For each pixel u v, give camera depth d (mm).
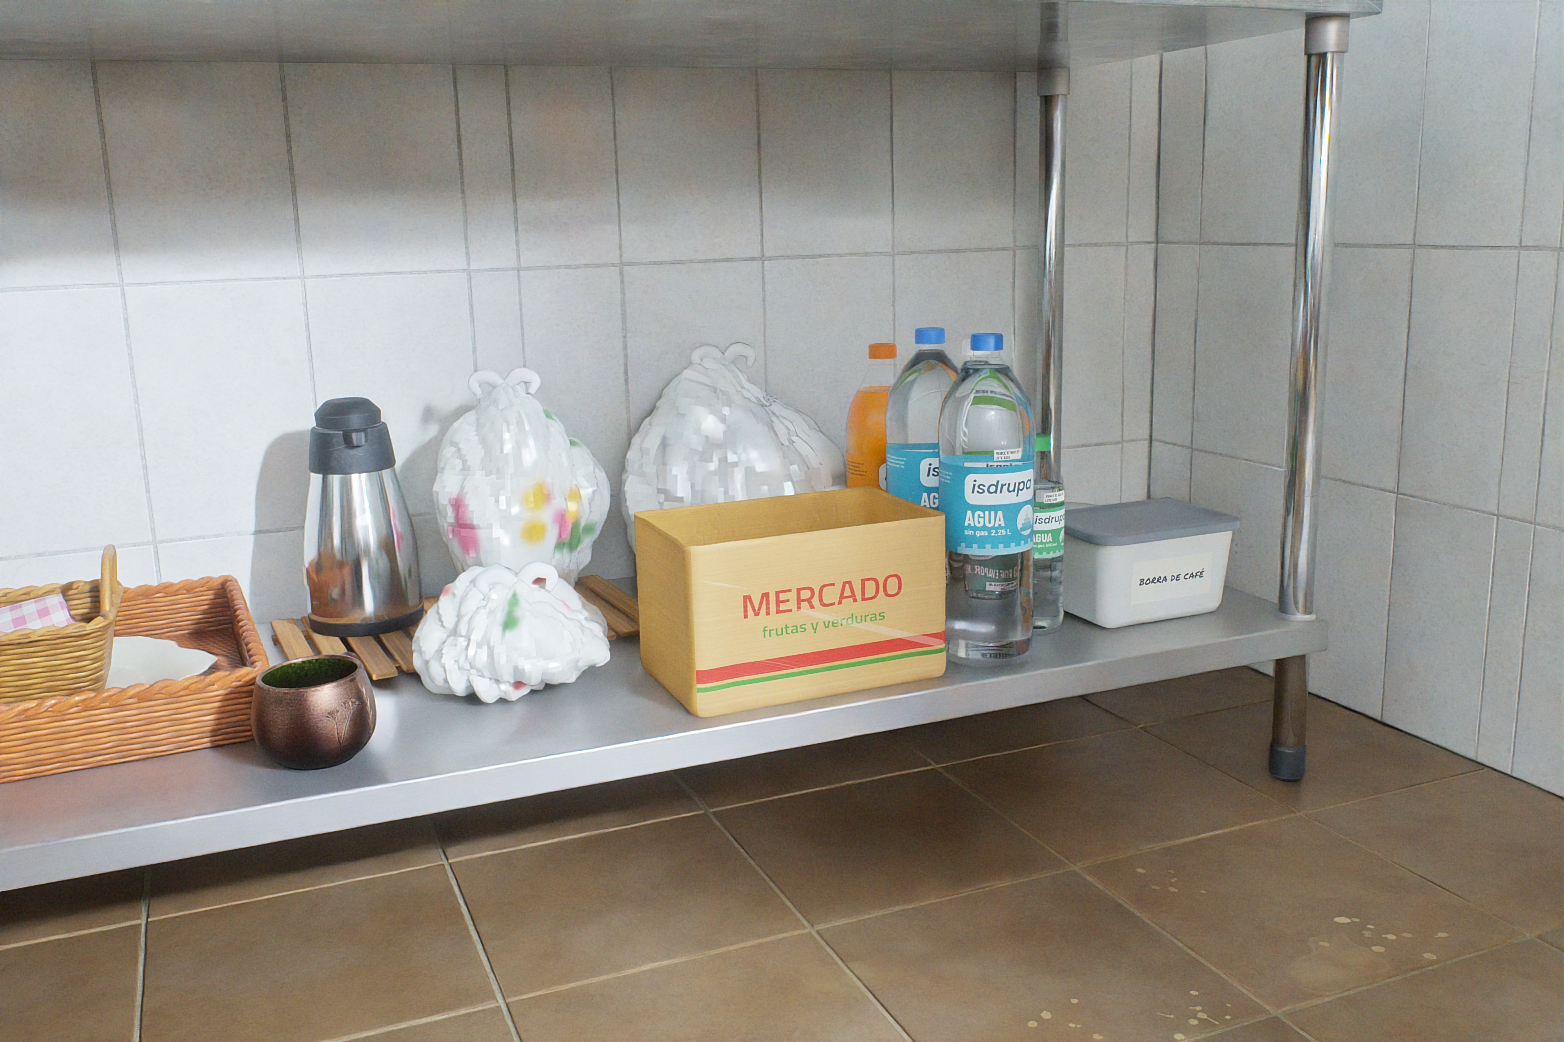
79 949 1334
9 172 1538
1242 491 2018
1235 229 1972
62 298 1582
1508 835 1488
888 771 1706
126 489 1646
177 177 1603
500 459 1611
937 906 1373
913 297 1997
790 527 1534
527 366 1802
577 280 1805
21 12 1181
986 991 1221
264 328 1671
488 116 1723
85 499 1631
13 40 1349
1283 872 1421
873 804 1613
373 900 1415
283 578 1735
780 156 1880
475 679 1361
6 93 1523
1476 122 1584
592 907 1389
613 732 1308
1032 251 2058
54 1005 1237
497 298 1771
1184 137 2052
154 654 1513
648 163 1812
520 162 1749
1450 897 1359
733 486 1661
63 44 1389
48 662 1318
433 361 1755
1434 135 1640
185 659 1474
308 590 1596
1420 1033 1141
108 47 1422
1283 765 1635
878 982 1240
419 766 1239
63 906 1419
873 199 1943
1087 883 1412
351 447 1557
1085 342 2124
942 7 1312
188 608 1636
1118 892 1390
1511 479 1593
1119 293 2131
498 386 1649
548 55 1608
